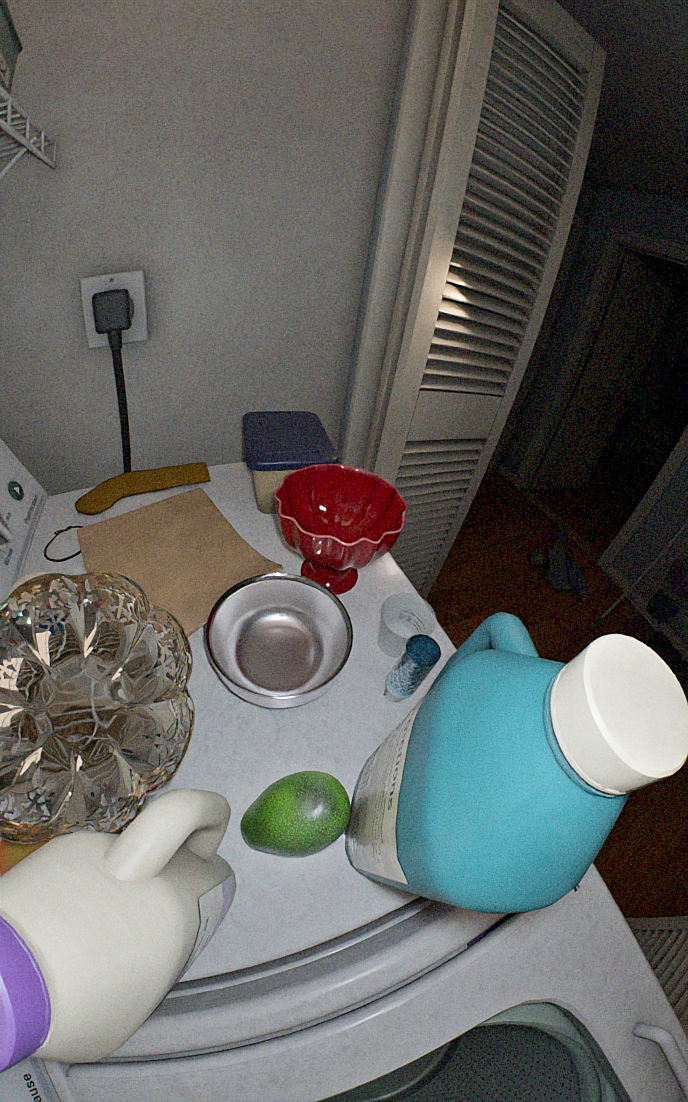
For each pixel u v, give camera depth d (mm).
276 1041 102
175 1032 94
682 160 477
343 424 779
